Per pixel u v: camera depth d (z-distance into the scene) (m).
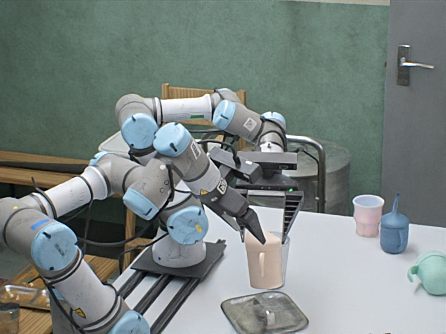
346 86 3.618
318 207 2.949
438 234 2.340
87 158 4.169
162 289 2.082
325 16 3.545
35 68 4.090
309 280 2.122
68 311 1.619
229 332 1.916
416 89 3.402
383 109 3.600
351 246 2.284
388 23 3.470
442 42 3.307
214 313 1.990
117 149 3.288
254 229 1.683
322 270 2.167
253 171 1.631
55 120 4.154
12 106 4.208
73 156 4.191
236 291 2.079
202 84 3.833
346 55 3.572
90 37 3.936
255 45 3.688
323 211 2.932
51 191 1.542
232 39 3.713
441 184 3.504
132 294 2.075
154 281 2.131
